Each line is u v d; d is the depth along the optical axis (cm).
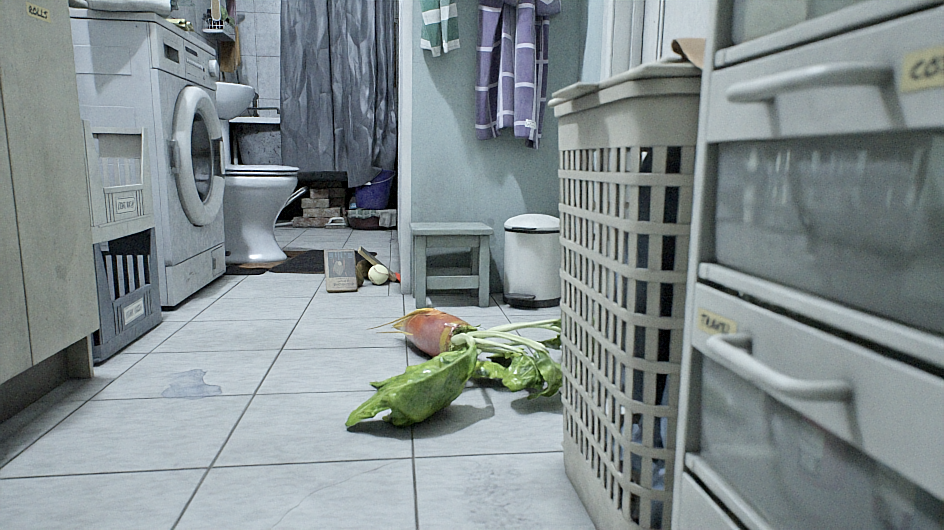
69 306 121.7
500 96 203.4
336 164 419.4
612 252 68.5
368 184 413.3
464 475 94.1
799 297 40.8
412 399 106.5
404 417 108.0
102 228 142.9
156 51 180.1
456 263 221.8
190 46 208.6
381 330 173.6
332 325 178.3
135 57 179.6
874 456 34.0
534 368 120.7
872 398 34.0
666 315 81.4
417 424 112.0
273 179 272.2
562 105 83.8
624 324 72.1
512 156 217.8
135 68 180.1
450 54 209.8
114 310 148.5
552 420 114.4
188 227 205.2
